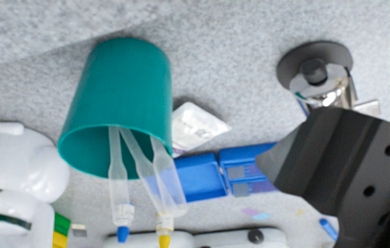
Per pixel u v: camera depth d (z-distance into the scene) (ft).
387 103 1.125
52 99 1.090
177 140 1.152
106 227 2.045
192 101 1.108
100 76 0.786
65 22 0.406
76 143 0.852
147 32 0.882
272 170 0.360
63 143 0.784
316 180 0.299
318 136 0.299
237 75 1.014
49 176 1.141
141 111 0.730
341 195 0.270
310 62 0.846
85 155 0.865
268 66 0.986
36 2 0.382
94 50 0.892
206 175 1.465
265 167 0.416
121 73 0.788
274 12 0.836
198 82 1.037
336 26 0.870
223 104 1.122
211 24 0.864
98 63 0.828
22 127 1.169
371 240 0.284
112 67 0.801
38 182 1.122
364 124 0.267
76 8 0.390
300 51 0.917
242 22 0.860
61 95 1.075
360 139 0.267
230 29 0.878
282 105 1.130
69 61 0.959
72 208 1.808
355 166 0.266
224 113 1.161
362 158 0.262
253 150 1.299
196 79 1.026
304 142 0.300
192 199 1.571
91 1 0.383
